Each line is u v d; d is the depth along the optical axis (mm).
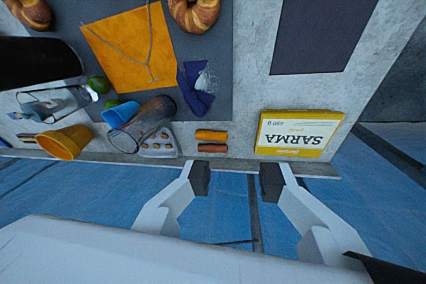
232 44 294
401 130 964
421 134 910
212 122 453
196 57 321
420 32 455
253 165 493
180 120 444
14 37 278
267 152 435
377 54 278
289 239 523
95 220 677
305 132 368
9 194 892
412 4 231
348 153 858
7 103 585
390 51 271
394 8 237
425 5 229
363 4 240
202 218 608
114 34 321
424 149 815
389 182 675
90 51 358
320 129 355
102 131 585
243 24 287
